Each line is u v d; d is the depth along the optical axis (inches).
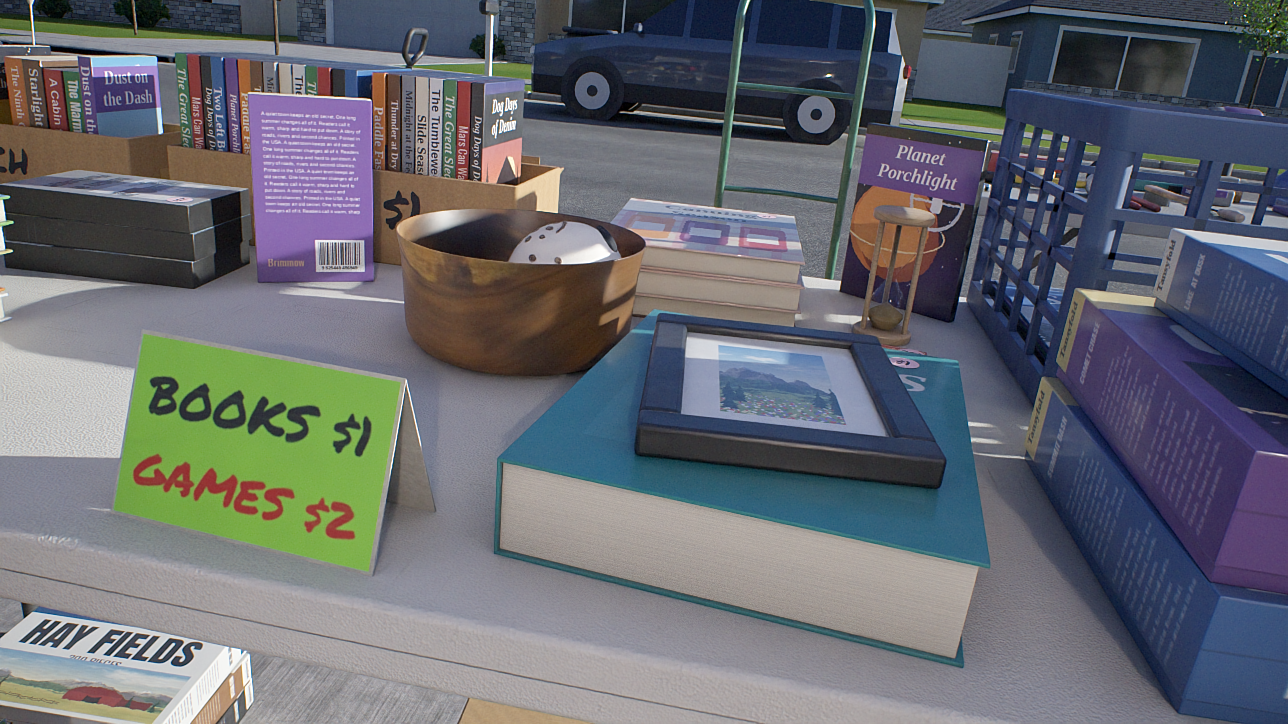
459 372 26.82
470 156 36.05
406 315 27.72
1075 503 20.37
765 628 16.28
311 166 32.76
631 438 18.40
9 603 58.91
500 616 15.91
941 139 35.68
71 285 31.28
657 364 20.67
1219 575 14.37
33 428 20.94
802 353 23.14
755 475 17.31
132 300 30.34
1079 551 19.97
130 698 44.14
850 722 14.87
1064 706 14.94
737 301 33.07
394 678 16.33
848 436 17.73
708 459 17.50
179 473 17.54
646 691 15.41
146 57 41.35
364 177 33.54
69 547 16.77
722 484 16.83
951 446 19.50
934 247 36.78
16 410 21.74
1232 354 18.03
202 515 17.40
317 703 53.15
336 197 33.45
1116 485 18.38
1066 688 15.40
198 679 45.88
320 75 35.99
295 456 17.05
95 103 38.74
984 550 15.37
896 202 37.53
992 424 26.76
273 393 17.19
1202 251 19.68
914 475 17.30
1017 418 27.42
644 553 16.92
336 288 33.79
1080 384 21.71
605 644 15.45
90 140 38.96
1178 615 15.25
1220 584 14.42
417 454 18.00
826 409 19.62
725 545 16.37
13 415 21.47
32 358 24.86
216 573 16.38
